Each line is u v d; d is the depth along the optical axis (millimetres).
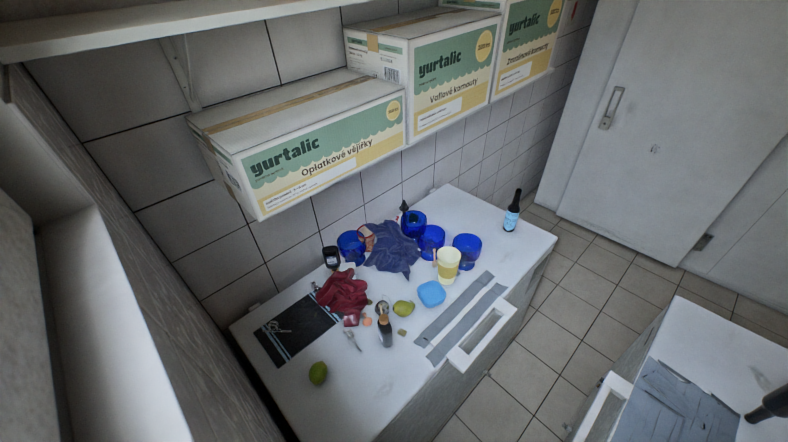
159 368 251
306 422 937
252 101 865
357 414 948
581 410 1633
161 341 298
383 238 1424
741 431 877
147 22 496
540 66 1420
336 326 1170
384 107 885
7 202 330
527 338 2011
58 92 651
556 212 2843
